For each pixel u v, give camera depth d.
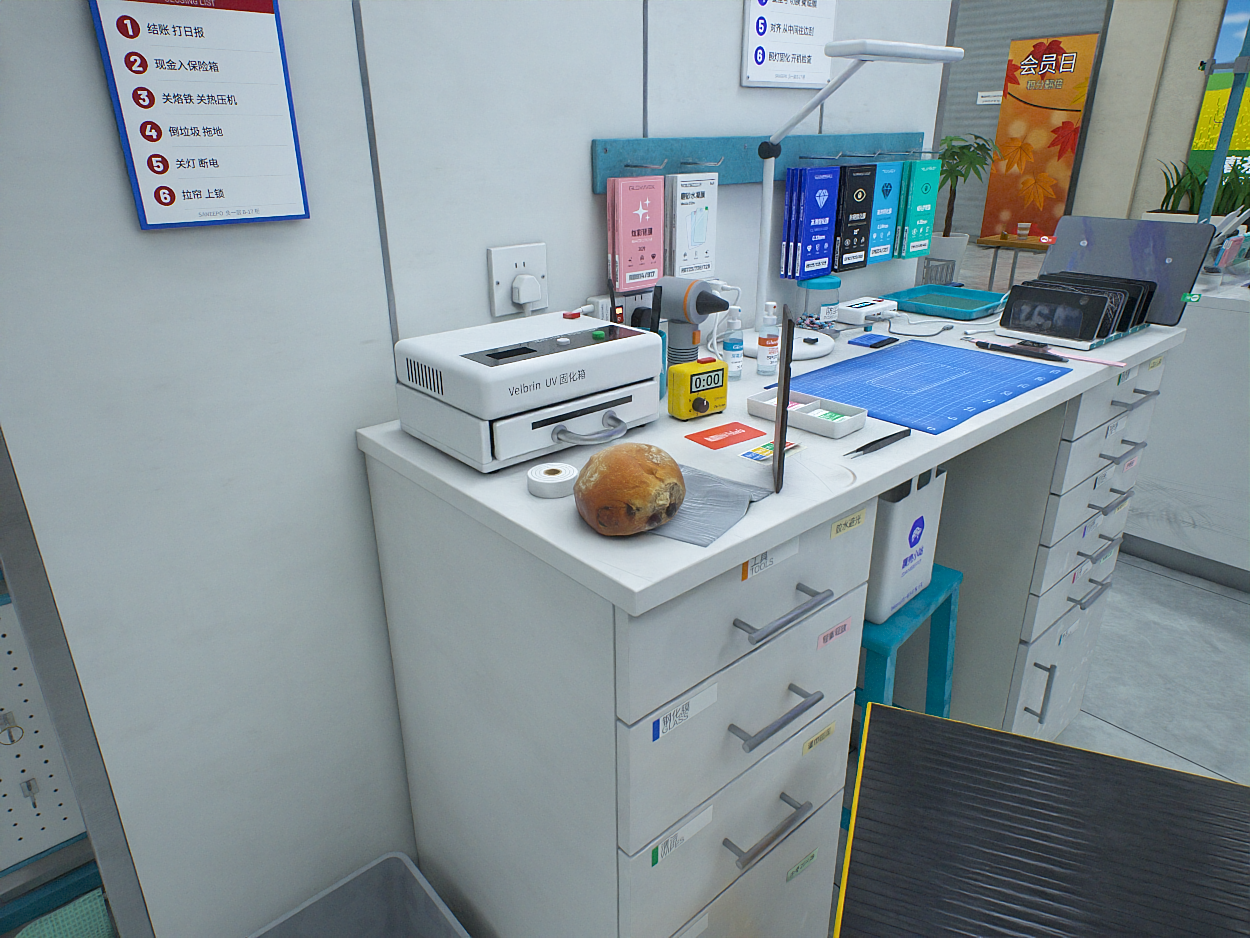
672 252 1.197
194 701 0.946
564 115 1.059
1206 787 0.801
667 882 0.818
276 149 0.830
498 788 0.946
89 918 1.177
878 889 0.693
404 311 0.985
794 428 0.975
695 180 1.179
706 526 0.733
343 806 1.128
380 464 0.966
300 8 0.822
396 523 0.975
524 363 0.827
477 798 1.001
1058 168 8.122
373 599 1.067
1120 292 1.330
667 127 1.179
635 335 0.928
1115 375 1.250
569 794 0.817
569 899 0.877
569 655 0.748
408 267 0.973
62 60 0.712
